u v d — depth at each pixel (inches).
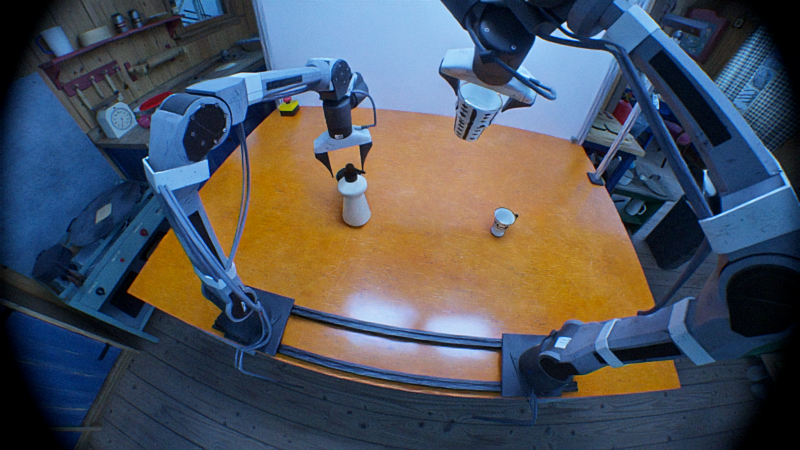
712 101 3.55
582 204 29.19
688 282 52.22
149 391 33.39
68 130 30.54
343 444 33.27
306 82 13.98
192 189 9.32
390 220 26.57
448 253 24.14
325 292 21.14
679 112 4.31
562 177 32.59
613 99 48.94
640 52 4.42
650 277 54.17
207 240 10.96
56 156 29.17
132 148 36.04
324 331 18.89
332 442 33.34
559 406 36.55
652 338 6.93
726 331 4.22
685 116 4.20
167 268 21.16
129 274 43.21
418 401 38.82
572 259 23.71
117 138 37.04
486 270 22.97
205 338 42.74
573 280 22.08
